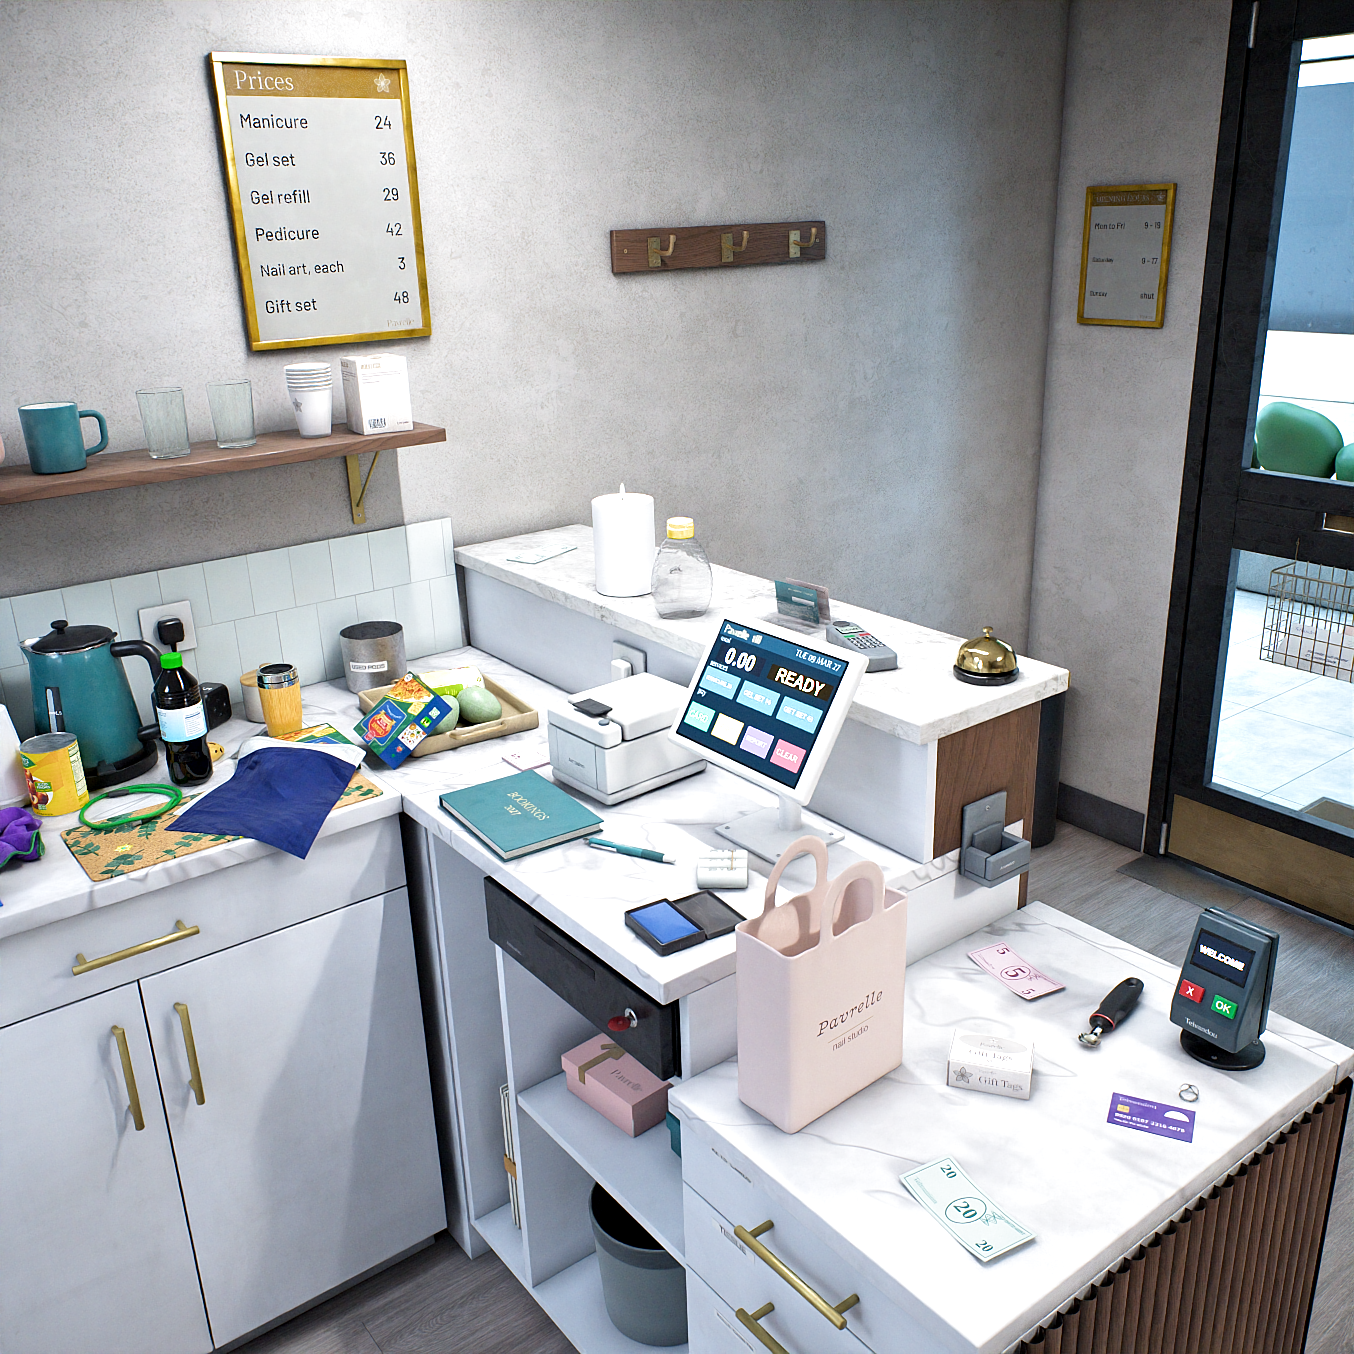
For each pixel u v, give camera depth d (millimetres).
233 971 1815
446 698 2050
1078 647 3519
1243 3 2773
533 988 1872
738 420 2804
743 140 2622
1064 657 3565
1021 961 1670
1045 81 3111
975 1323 1135
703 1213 1482
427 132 2220
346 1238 2057
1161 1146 1338
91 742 1927
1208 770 3315
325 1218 2022
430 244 2276
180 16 1944
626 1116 1801
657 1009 1453
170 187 1997
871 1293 1249
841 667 1549
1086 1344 1214
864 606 3202
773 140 2668
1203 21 2850
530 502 2538
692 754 1892
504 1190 2197
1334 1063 1455
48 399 1970
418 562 2412
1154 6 2931
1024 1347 1153
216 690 2151
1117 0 2998
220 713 2165
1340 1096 1454
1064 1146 1343
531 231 2388
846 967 1361
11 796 1857
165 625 2125
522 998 1864
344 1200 2036
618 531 2061
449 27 2196
